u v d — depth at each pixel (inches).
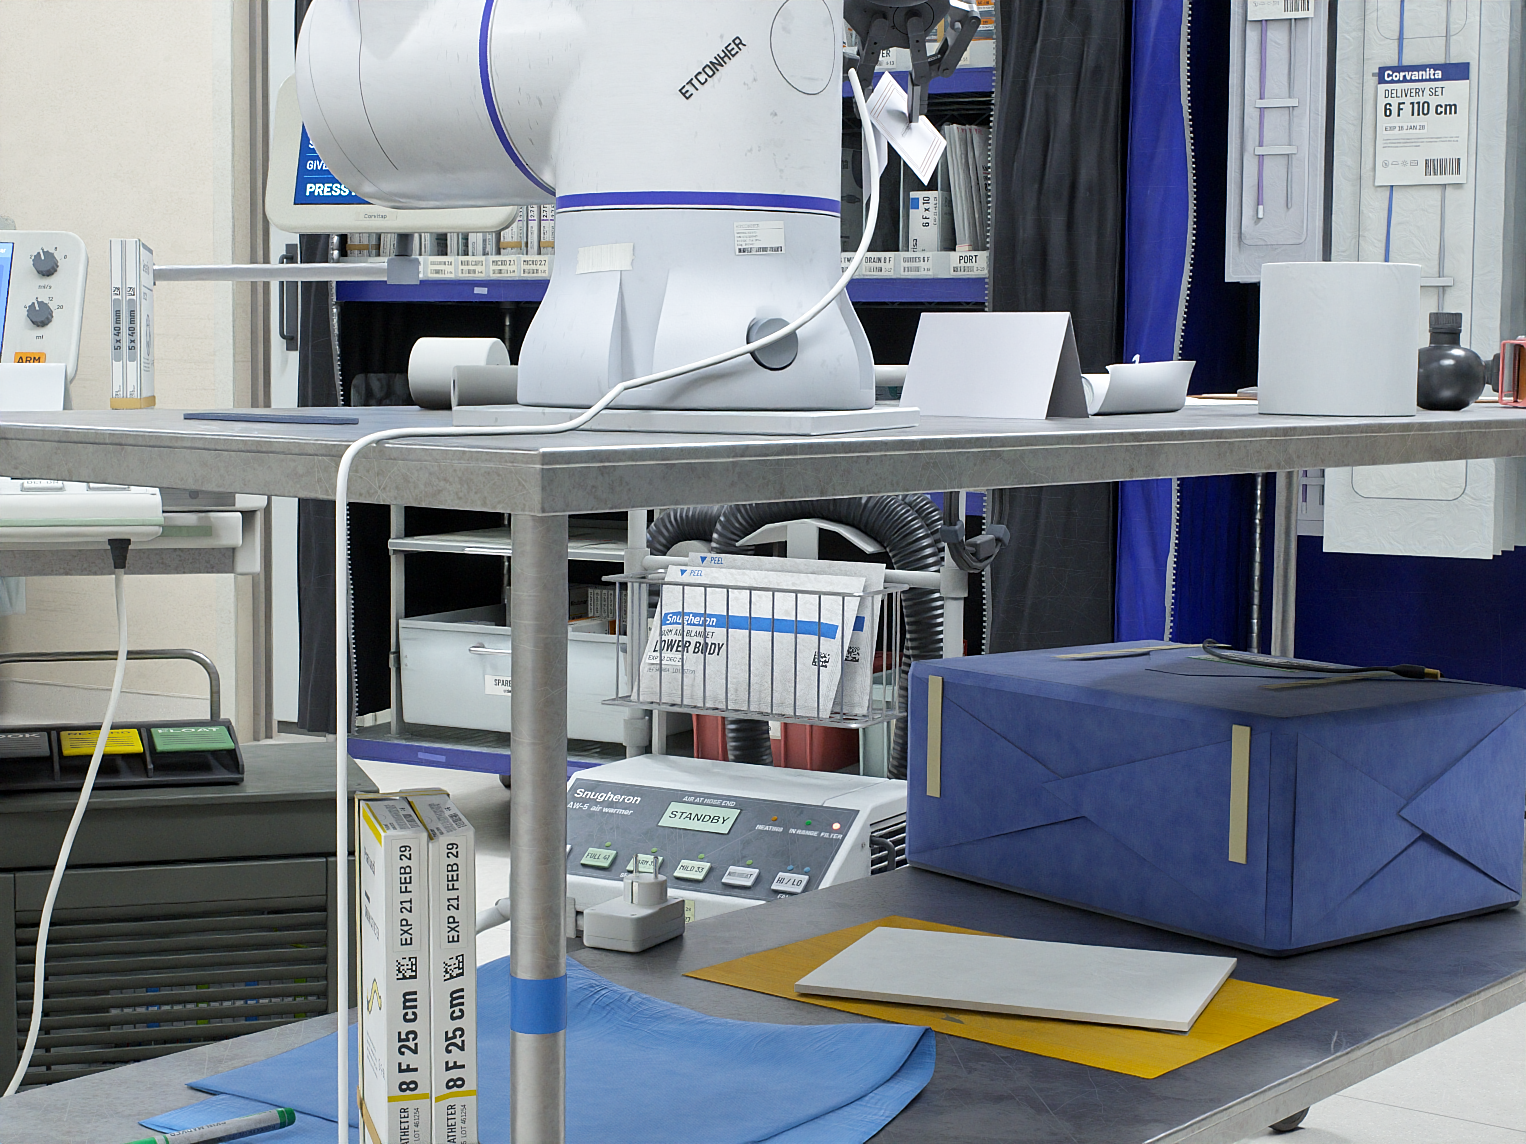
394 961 50.30
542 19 52.80
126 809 101.91
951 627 109.02
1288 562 111.92
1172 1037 69.39
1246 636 174.45
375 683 189.59
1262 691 82.91
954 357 67.87
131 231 224.99
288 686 223.47
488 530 185.91
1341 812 79.44
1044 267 150.65
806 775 112.04
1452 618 167.74
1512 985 77.10
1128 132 150.72
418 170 57.17
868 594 105.75
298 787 103.98
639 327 51.58
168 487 49.07
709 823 106.88
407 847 50.09
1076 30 149.09
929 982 73.81
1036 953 77.65
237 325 220.43
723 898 103.07
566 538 43.61
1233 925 79.58
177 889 102.20
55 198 228.90
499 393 62.46
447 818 51.68
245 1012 103.74
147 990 105.91
